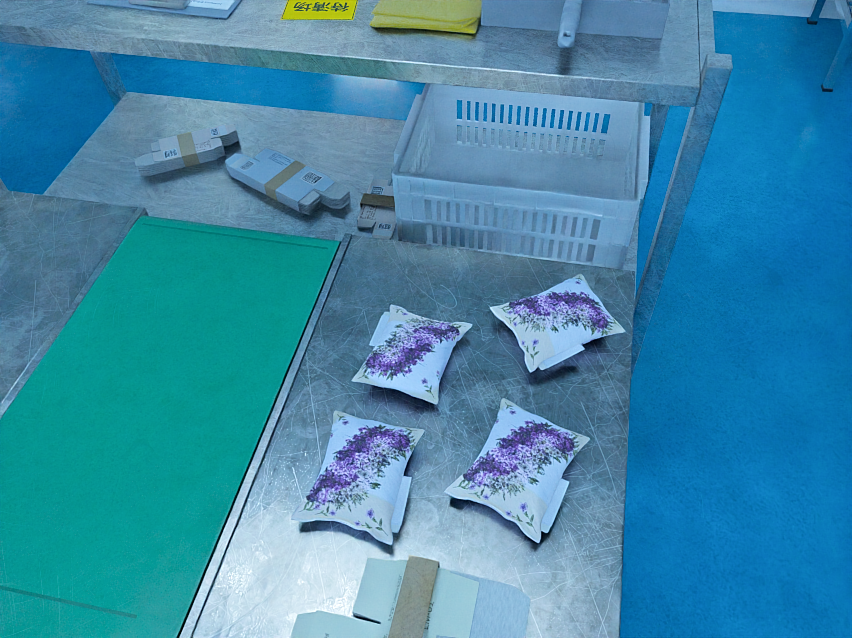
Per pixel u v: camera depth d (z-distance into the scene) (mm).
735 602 1415
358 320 903
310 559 711
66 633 673
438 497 748
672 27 980
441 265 959
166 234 1011
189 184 1468
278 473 772
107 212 1047
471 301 917
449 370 850
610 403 814
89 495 761
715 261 1992
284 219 1393
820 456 1608
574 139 1522
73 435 808
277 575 702
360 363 861
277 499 753
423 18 995
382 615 665
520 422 756
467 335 883
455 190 1208
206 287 944
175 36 1006
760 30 2739
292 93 2575
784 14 2804
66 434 809
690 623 1393
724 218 2099
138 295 939
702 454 1620
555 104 1379
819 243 2023
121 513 747
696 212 2119
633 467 1604
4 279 967
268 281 948
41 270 976
